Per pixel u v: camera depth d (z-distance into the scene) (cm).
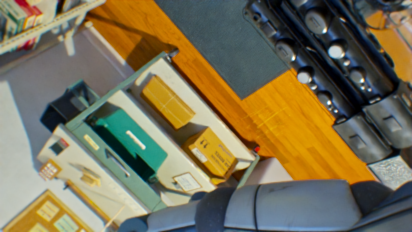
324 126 188.6
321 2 46.7
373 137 53.9
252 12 51.4
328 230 8.7
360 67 48.4
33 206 173.4
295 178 224.7
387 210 8.3
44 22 179.2
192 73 213.0
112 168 155.4
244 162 215.0
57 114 183.7
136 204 155.5
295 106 190.0
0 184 169.7
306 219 9.0
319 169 209.6
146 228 12.2
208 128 209.7
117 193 158.3
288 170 223.4
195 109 207.5
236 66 192.5
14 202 170.5
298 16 54.4
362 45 48.5
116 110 178.3
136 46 222.8
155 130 178.6
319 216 8.9
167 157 188.5
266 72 185.1
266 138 215.7
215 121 205.3
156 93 209.3
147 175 192.0
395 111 49.1
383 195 9.0
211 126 209.7
